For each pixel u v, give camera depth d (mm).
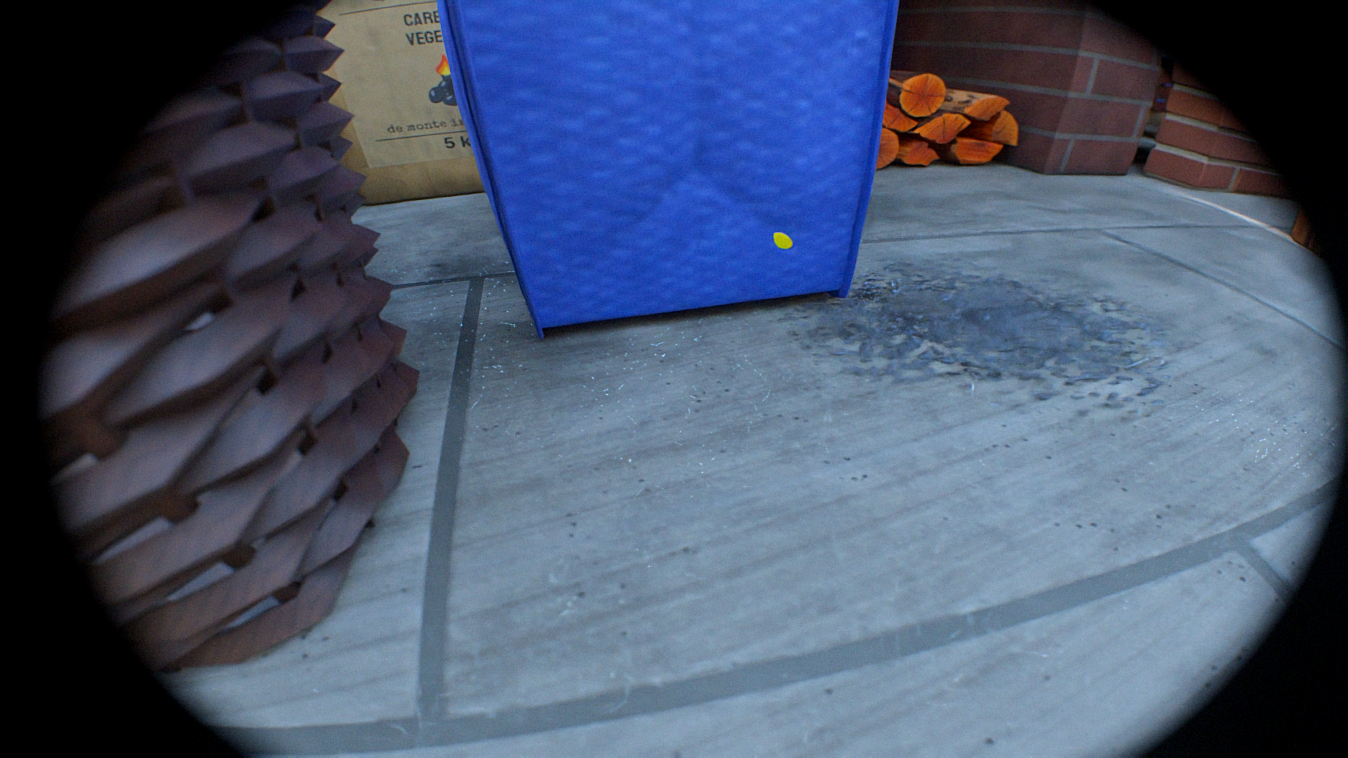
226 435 130
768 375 310
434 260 483
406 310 396
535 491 234
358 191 658
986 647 168
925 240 508
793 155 294
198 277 118
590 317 343
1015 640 169
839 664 167
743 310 383
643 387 302
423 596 190
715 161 288
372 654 169
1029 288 411
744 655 169
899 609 181
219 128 121
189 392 111
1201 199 705
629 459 251
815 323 364
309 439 169
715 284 349
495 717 153
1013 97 780
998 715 148
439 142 636
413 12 517
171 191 101
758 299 369
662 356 330
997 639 170
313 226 157
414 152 637
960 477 236
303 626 167
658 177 285
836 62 261
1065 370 309
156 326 101
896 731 146
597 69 235
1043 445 253
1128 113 720
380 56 544
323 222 190
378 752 141
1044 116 739
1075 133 734
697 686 162
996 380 298
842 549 205
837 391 295
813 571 196
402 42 540
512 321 376
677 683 163
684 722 151
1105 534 205
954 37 845
